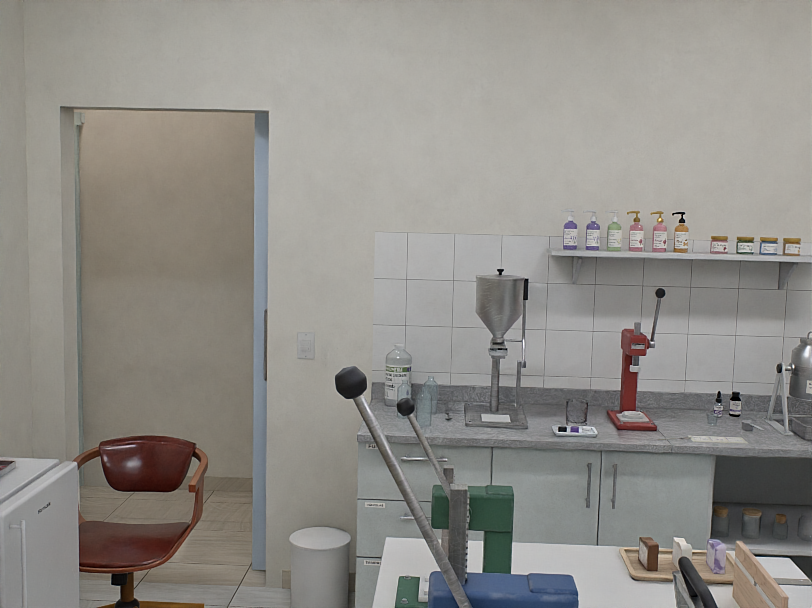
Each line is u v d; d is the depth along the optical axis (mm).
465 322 4096
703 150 3974
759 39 3914
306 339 4135
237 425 5592
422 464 3549
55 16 4039
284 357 4157
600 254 3838
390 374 3967
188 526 3765
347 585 4033
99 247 5513
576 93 3973
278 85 4027
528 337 4090
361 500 3575
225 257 5485
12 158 3982
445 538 2051
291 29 3999
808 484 4084
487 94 3990
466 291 4081
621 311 4059
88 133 5442
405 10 3968
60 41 4050
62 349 4200
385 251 4078
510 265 4059
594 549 2408
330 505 4221
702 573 2253
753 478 4093
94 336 5573
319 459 4200
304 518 4234
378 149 4037
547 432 3607
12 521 2725
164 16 4018
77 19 4036
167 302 5530
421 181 4044
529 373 4107
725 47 3924
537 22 3948
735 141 3964
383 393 4126
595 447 3479
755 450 3452
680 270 4028
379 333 4119
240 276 5493
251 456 5609
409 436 3508
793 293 4016
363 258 4092
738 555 2101
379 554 3595
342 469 4200
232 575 4400
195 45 4025
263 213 4253
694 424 3795
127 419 5620
